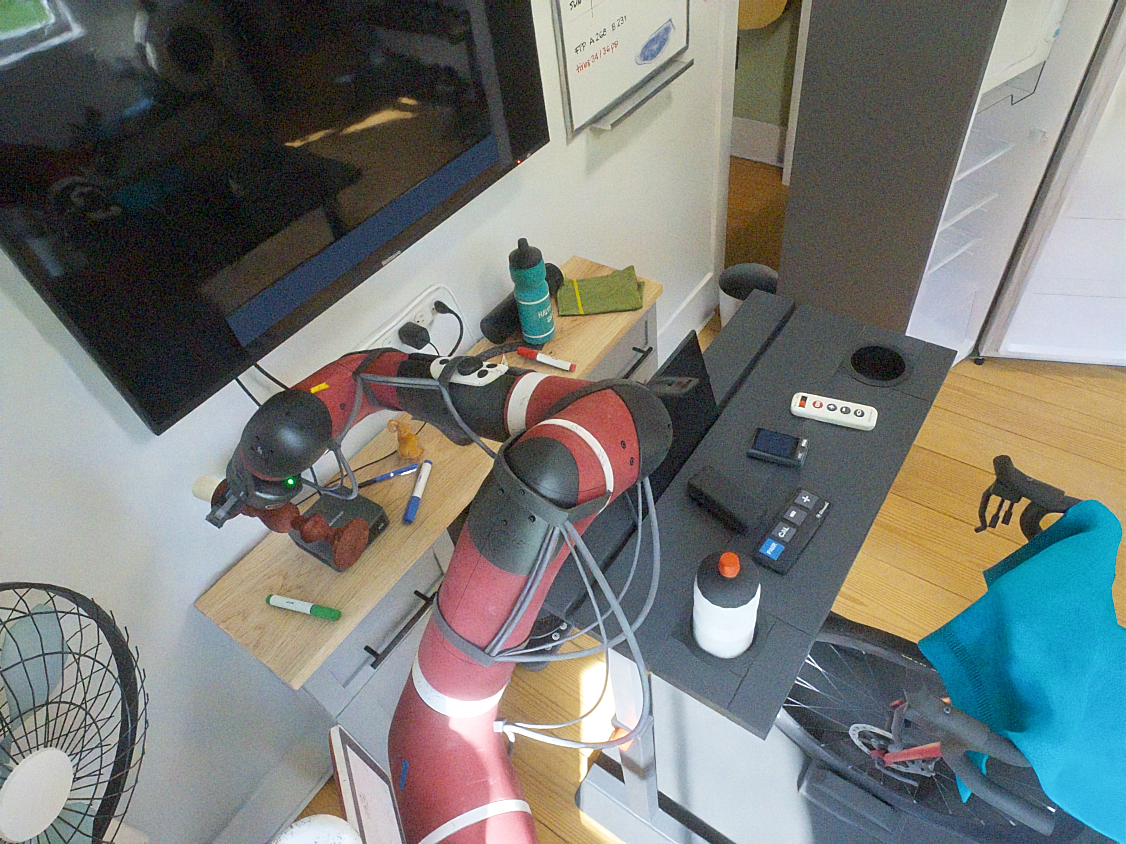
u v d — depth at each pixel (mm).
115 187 865
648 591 930
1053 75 1860
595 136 1771
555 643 730
